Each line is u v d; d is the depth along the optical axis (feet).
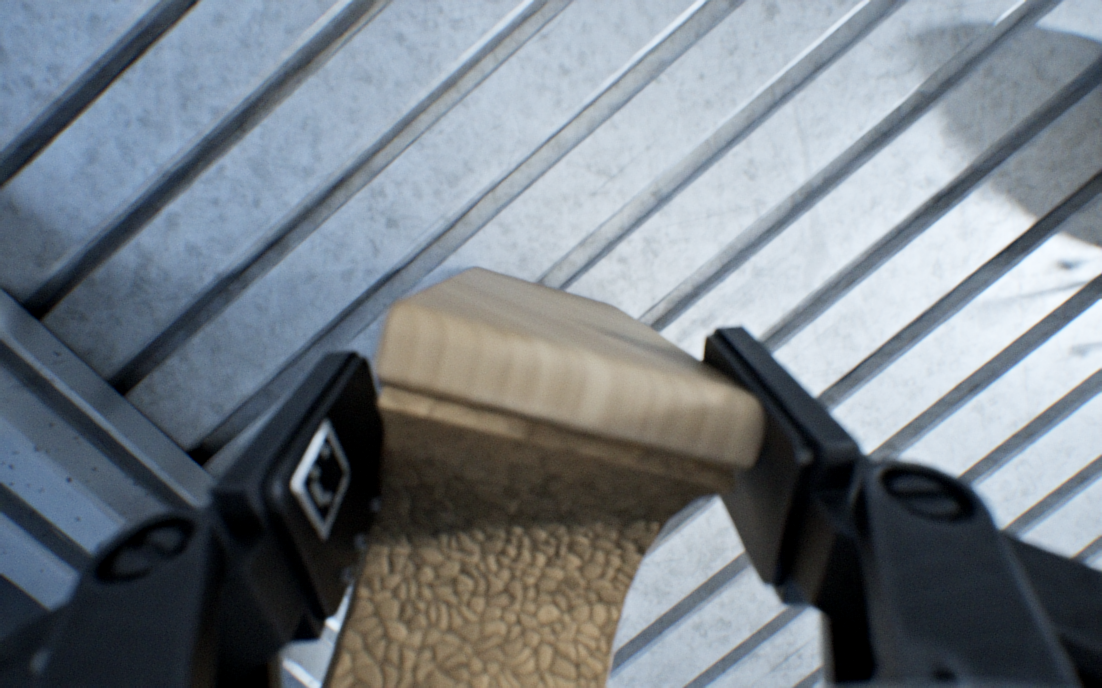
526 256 0.585
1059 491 0.730
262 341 0.579
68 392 0.523
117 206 0.539
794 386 0.231
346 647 0.299
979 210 0.621
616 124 0.566
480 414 0.221
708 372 0.266
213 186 0.543
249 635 0.191
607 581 0.321
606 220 0.587
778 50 0.565
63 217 0.537
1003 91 0.595
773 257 0.610
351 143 0.546
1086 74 0.639
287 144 0.541
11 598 0.511
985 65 0.587
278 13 0.517
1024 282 0.644
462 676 0.307
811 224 0.606
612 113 0.565
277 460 0.207
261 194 0.549
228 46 0.519
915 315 0.641
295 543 0.208
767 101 0.612
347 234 0.564
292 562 0.213
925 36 0.575
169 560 0.173
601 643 0.326
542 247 0.585
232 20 0.515
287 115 0.536
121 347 0.567
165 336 0.590
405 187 0.560
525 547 0.310
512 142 0.560
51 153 0.524
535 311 0.311
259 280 0.566
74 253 0.548
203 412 0.589
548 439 0.222
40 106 0.517
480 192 0.569
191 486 0.565
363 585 0.305
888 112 0.591
